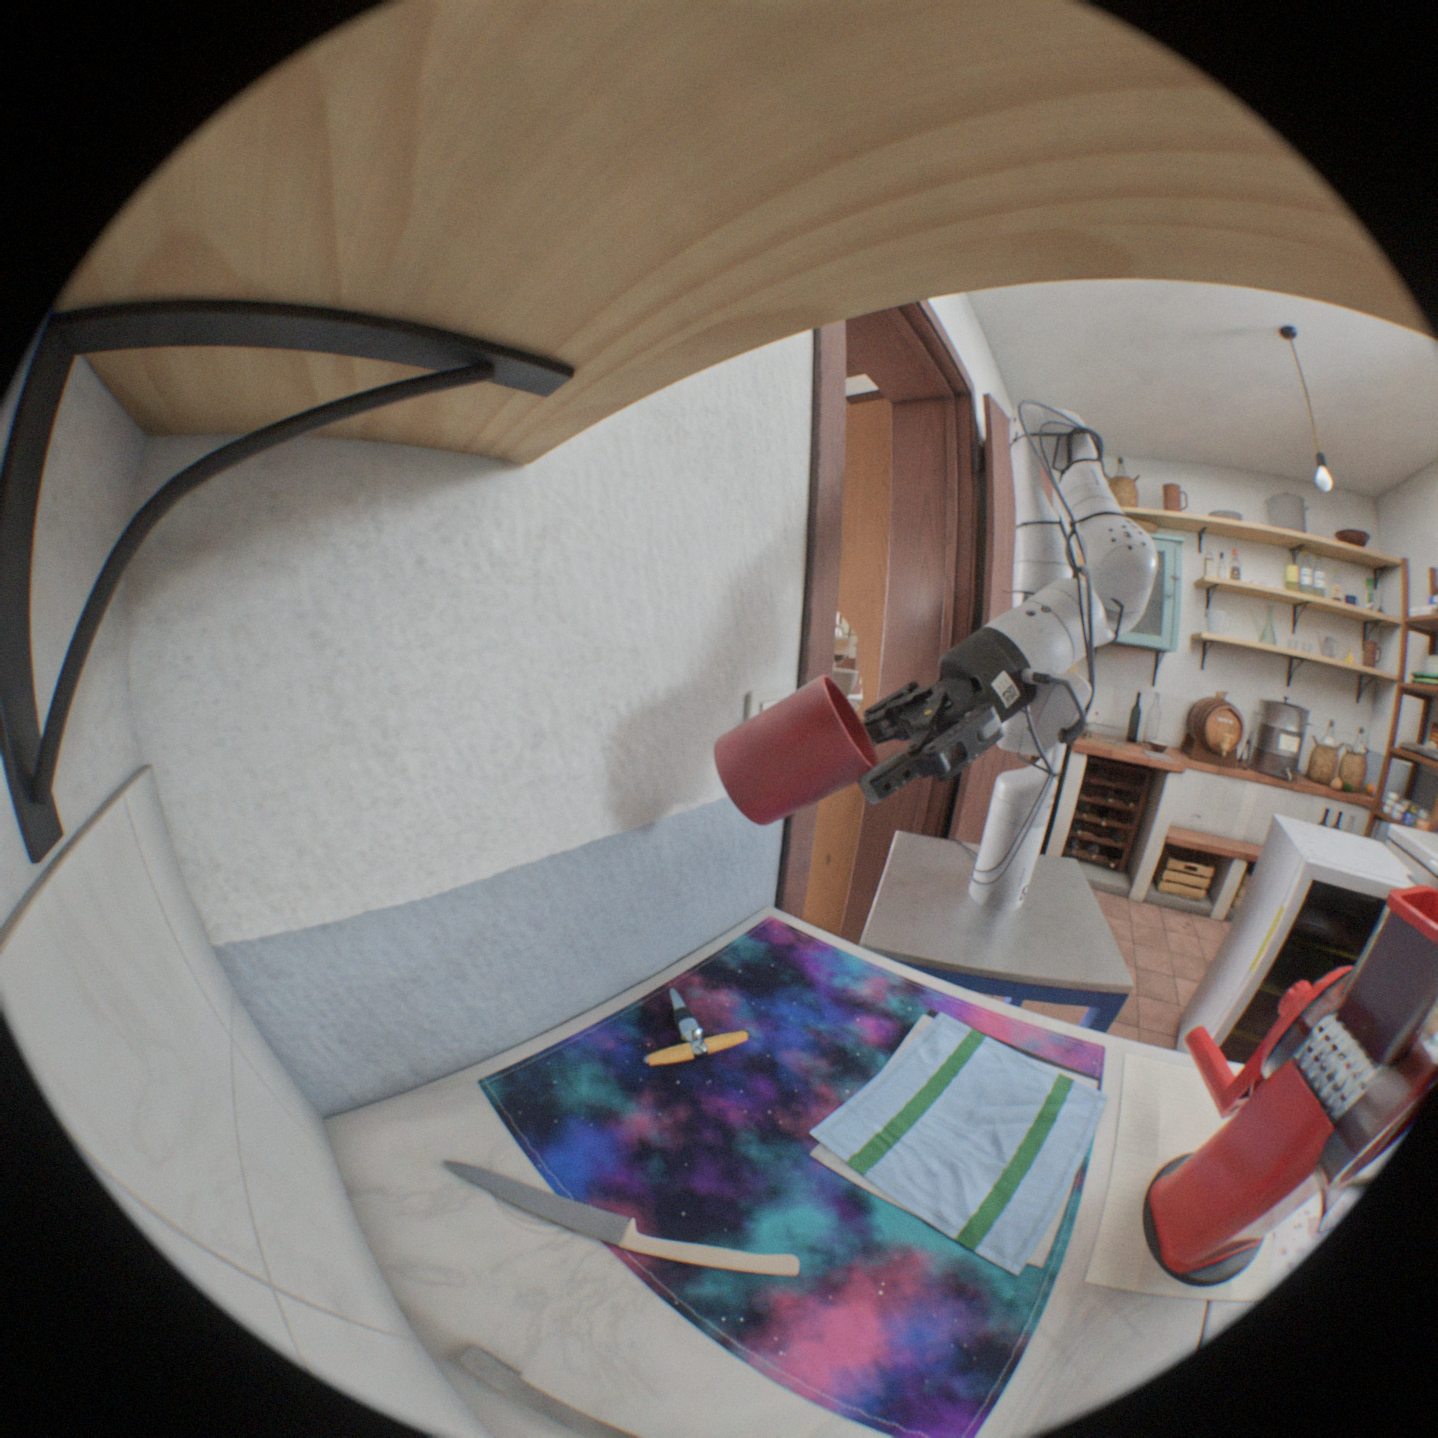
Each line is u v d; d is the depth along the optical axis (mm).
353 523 183
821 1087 291
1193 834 1564
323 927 189
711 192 59
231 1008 117
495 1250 118
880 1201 179
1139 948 1354
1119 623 313
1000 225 54
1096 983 384
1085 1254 89
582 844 345
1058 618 298
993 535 1091
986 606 1137
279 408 110
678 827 427
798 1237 157
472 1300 77
